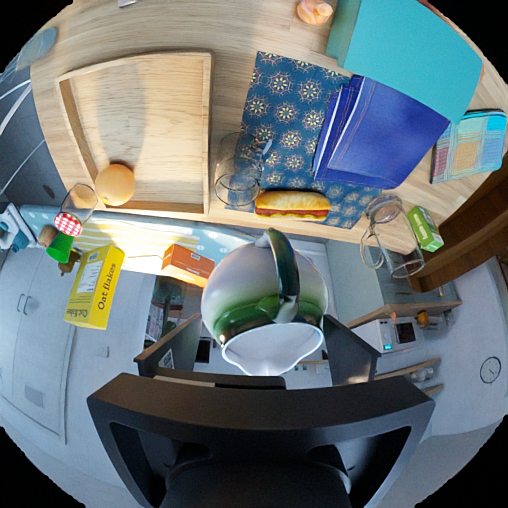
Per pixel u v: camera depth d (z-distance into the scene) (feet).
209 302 0.430
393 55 0.412
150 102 0.816
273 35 0.593
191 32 0.569
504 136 0.589
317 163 1.123
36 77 0.492
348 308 5.397
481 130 0.681
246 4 0.471
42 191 4.671
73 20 0.308
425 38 0.300
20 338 3.329
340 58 0.498
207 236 1.958
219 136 1.027
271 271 0.396
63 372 3.387
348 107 0.825
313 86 0.780
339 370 0.329
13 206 1.433
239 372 16.363
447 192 1.223
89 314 1.635
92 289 1.789
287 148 1.081
